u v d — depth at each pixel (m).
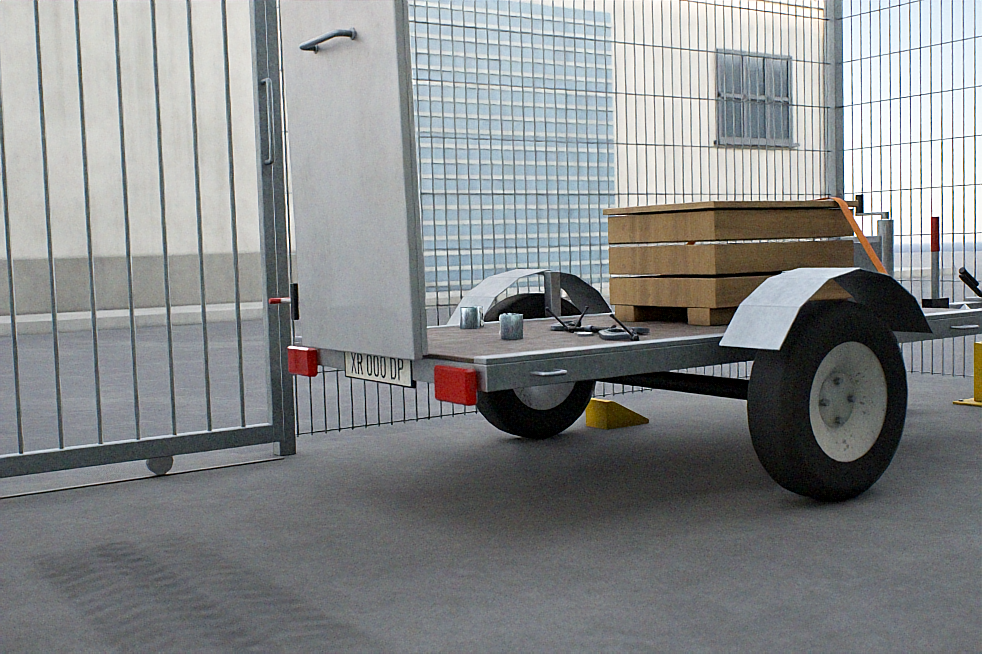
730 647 1.798
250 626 1.973
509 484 3.094
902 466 3.171
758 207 3.168
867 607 1.972
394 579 2.230
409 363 2.648
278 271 3.614
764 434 2.674
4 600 2.171
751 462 3.296
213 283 12.858
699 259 3.141
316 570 2.310
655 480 3.087
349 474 3.305
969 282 4.178
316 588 2.186
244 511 2.867
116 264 12.232
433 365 2.558
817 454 2.691
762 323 2.645
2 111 3.077
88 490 3.191
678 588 2.114
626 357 2.598
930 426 3.821
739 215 3.137
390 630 1.929
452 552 2.416
